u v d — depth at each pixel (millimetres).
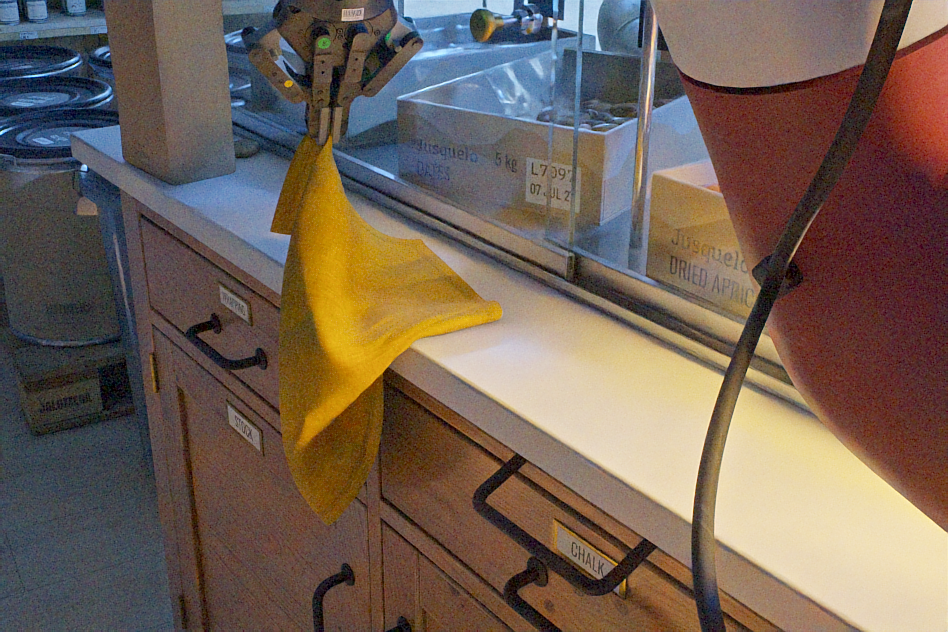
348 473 876
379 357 794
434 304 850
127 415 2403
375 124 1239
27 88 2728
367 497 977
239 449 1214
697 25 318
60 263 2292
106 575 1906
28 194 2234
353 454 873
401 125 1089
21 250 2292
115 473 2195
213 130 1132
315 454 853
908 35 297
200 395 1248
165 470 1411
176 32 1075
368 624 1038
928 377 308
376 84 811
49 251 2280
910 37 297
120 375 2570
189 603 1464
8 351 2409
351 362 795
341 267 829
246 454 1201
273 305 1045
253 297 1071
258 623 1297
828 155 273
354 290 866
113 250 1932
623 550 709
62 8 4328
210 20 1095
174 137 1109
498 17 825
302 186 879
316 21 752
